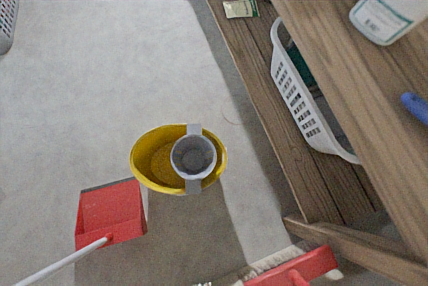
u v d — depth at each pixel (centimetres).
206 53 147.2
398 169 43.1
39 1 154.3
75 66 139.9
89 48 144.4
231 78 142.3
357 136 47.0
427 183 42.5
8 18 139.6
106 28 149.8
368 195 96.7
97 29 149.2
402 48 52.2
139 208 108.5
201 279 107.4
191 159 109.9
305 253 78.5
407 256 48.8
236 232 114.6
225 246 112.4
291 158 100.3
